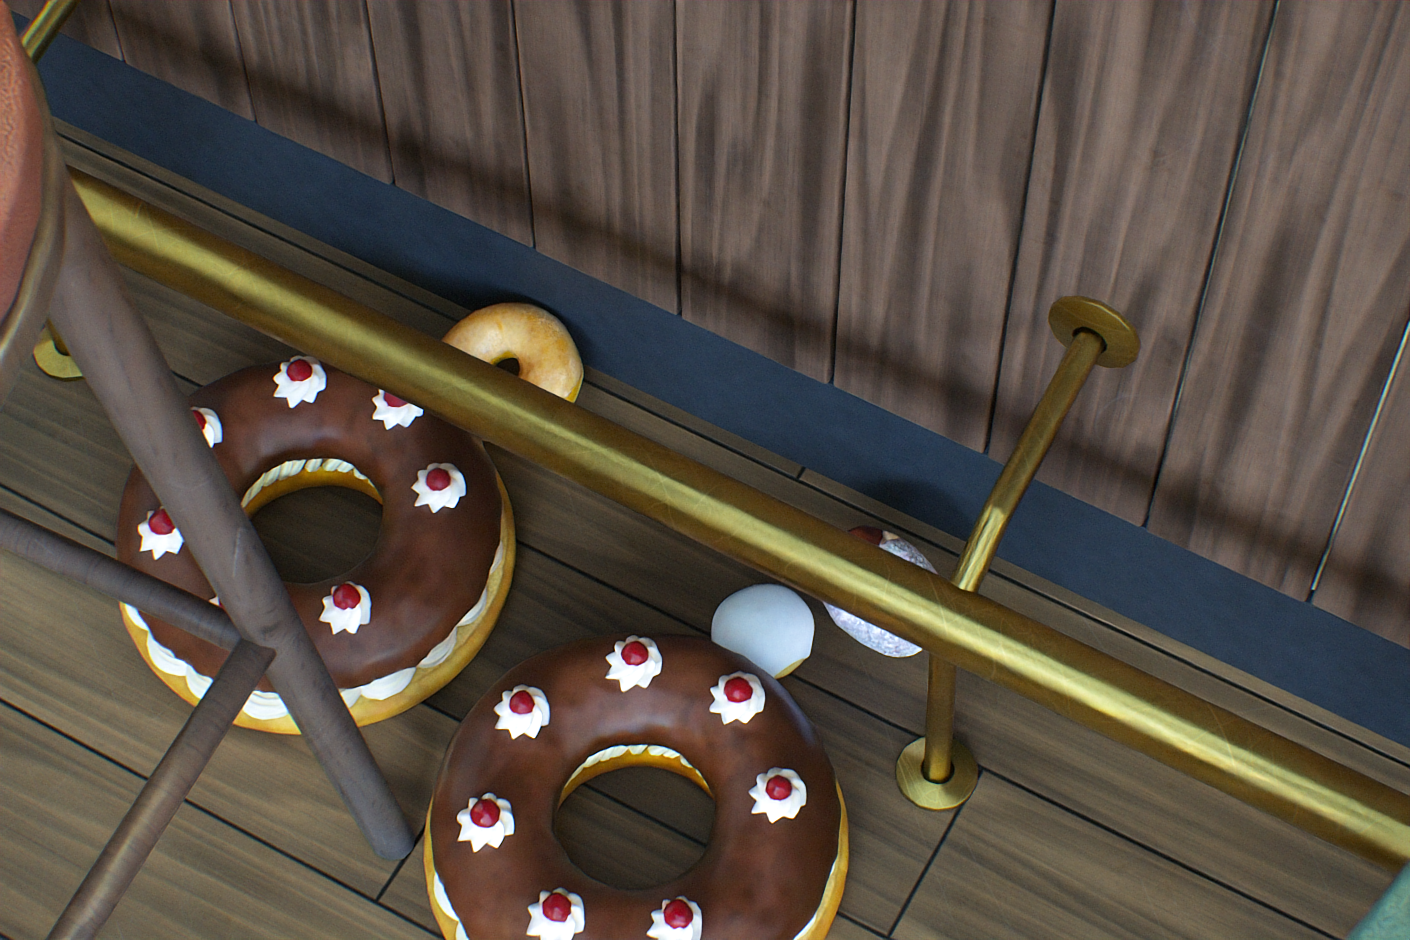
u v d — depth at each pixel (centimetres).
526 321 172.9
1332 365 139.0
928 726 155.3
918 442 165.0
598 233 164.2
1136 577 164.5
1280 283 136.1
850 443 169.0
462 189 168.2
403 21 157.1
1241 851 160.7
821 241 153.1
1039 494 162.8
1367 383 138.7
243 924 158.0
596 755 159.3
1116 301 144.0
